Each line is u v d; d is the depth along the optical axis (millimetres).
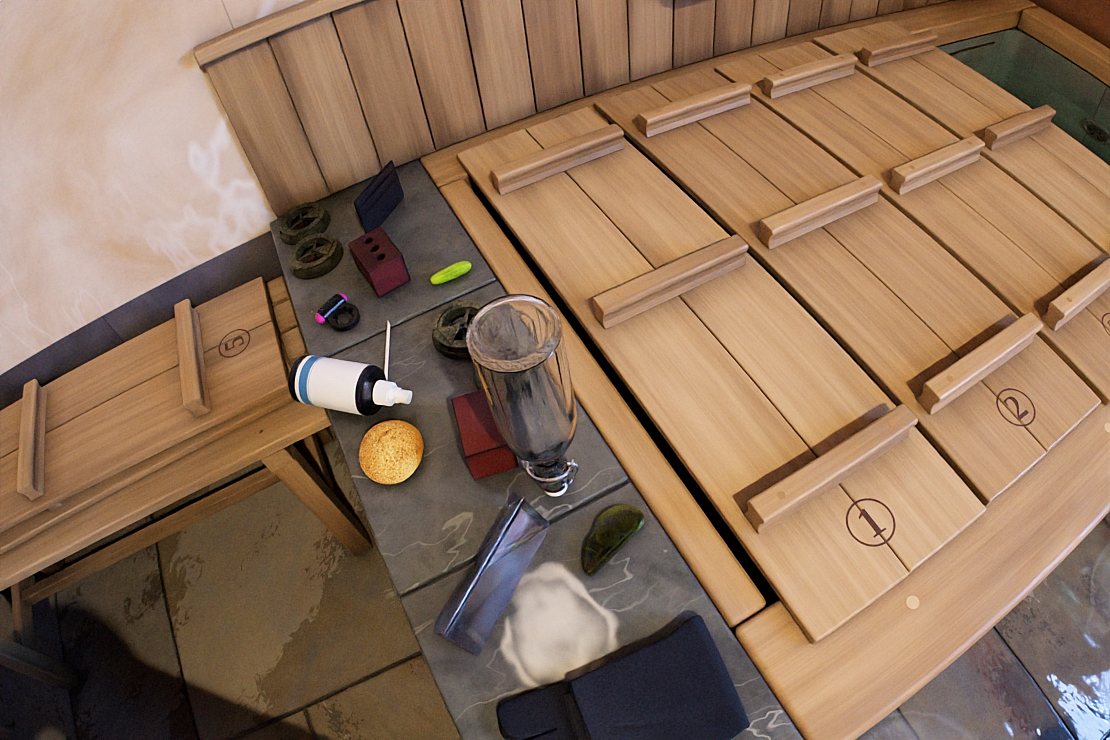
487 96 1014
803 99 1047
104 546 1238
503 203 932
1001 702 934
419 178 1010
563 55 1022
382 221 951
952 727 925
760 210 885
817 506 631
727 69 1117
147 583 1186
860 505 627
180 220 904
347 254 920
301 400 739
